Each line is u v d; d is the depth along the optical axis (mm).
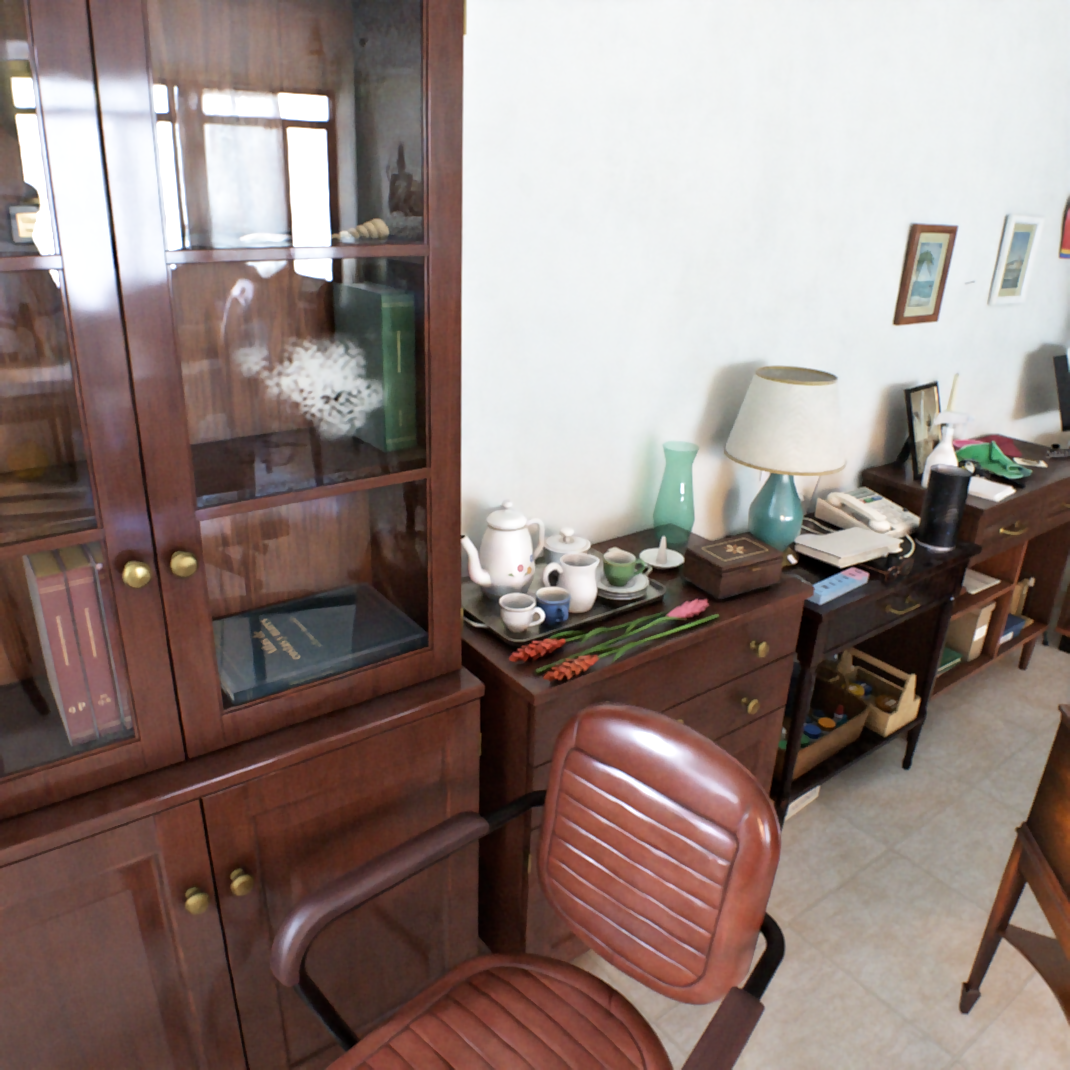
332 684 1243
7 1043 1056
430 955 1505
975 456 2621
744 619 1609
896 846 2146
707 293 1882
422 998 1196
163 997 1186
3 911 1005
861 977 1770
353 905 1102
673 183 1721
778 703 1816
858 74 1947
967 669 2621
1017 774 2429
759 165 1850
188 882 1145
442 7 1011
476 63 1385
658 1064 1114
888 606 1996
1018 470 2462
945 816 2256
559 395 1725
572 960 1800
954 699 2801
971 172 2363
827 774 2120
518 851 1501
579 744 1214
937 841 2165
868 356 2340
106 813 1039
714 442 2062
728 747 1752
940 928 1895
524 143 1488
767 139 1839
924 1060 1586
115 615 1021
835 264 2122
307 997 1091
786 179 1916
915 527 2224
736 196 1839
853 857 2108
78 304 885
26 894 1009
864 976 1772
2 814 1009
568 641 1460
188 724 1123
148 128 869
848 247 2131
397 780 1319
